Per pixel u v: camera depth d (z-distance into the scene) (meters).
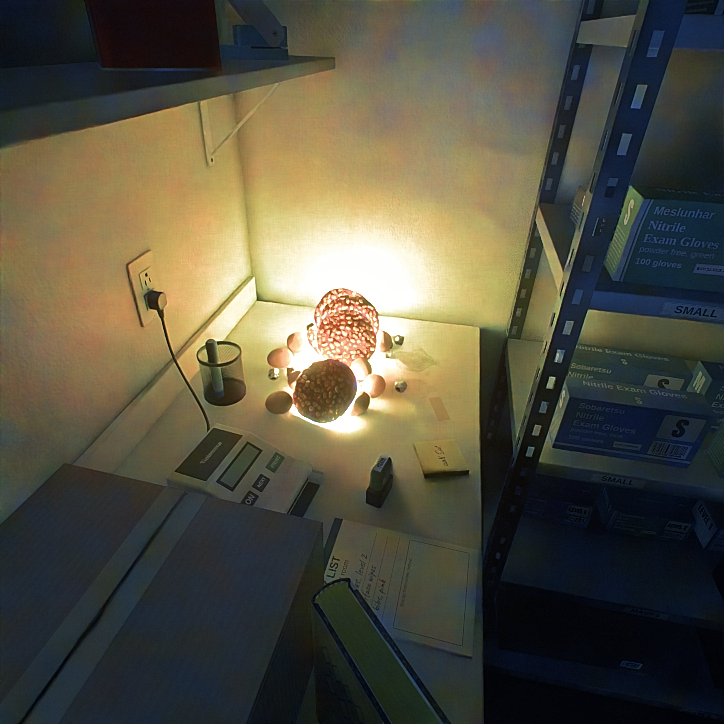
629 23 0.586
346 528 0.716
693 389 0.971
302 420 0.919
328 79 1.015
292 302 1.324
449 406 0.967
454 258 1.172
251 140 1.112
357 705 0.371
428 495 0.779
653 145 0.969
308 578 0.464
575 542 1.188
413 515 0.746
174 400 0.957
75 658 0.378
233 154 1.101
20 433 0.620
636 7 0.862
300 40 0.987
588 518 1.203
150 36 0.540
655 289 0.708
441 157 1.055
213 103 0.984
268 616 0.409
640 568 1.135
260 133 1.100
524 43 0.920
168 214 0.880
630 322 1.175
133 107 0.399
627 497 1.208
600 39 0.712
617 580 1.108
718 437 0.887
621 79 0.576
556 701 1.351
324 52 0.990
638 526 1.189
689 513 1.173
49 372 0.654
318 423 0.911
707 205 0.650
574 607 1.179
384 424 0.917
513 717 1.316
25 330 0.607
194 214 0.969
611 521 1.196
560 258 0.796
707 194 0.682
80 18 0.627
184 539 0.468
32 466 0.647
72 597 0.418
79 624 0.399
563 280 0.724
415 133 1.039
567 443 0.908
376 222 1.160
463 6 0.907
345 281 1.260
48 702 0.353
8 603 0.412
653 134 0.959
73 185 0.652
